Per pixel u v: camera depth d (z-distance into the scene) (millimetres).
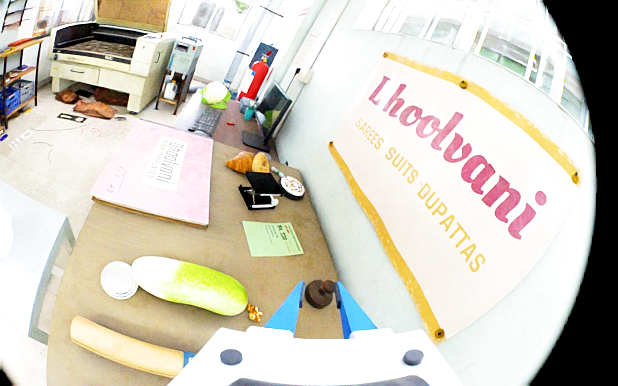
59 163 1144
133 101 2064
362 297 465
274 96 1051
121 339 187
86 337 152
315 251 584
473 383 104
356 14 792
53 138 1240
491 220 222
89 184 1225
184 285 283
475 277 221
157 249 375
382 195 504
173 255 385
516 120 177
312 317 410
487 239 221
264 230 560
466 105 301
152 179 480
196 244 432
